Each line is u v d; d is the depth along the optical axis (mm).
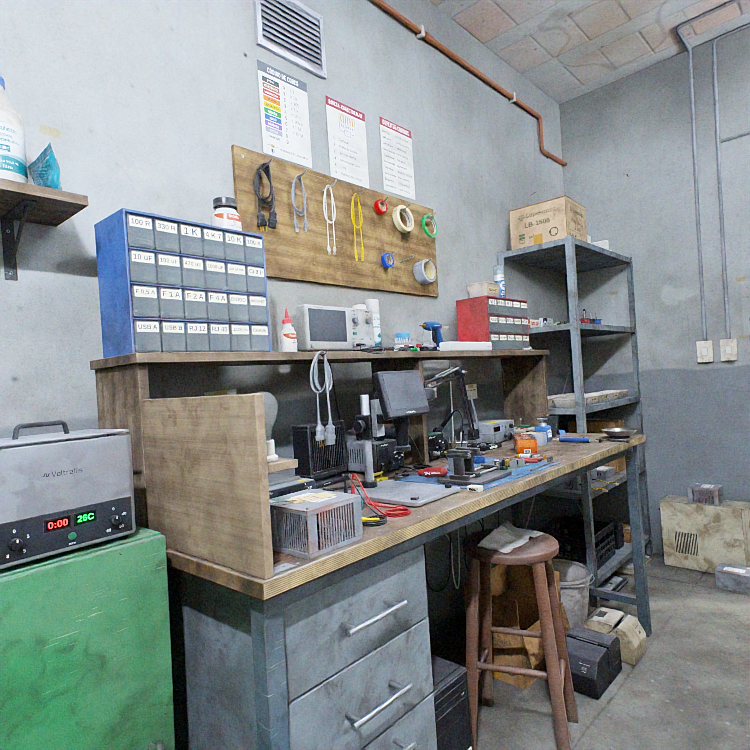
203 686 1122
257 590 870
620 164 3360
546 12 2684
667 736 1712
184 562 1027
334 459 1665
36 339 1274
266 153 1795
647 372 3298
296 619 969
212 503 968
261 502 870
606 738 1714
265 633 897
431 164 2493
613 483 2818
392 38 2324
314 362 1451
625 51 3066
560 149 3589
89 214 1375
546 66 3148
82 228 1361
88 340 1356
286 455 1791
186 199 1573
